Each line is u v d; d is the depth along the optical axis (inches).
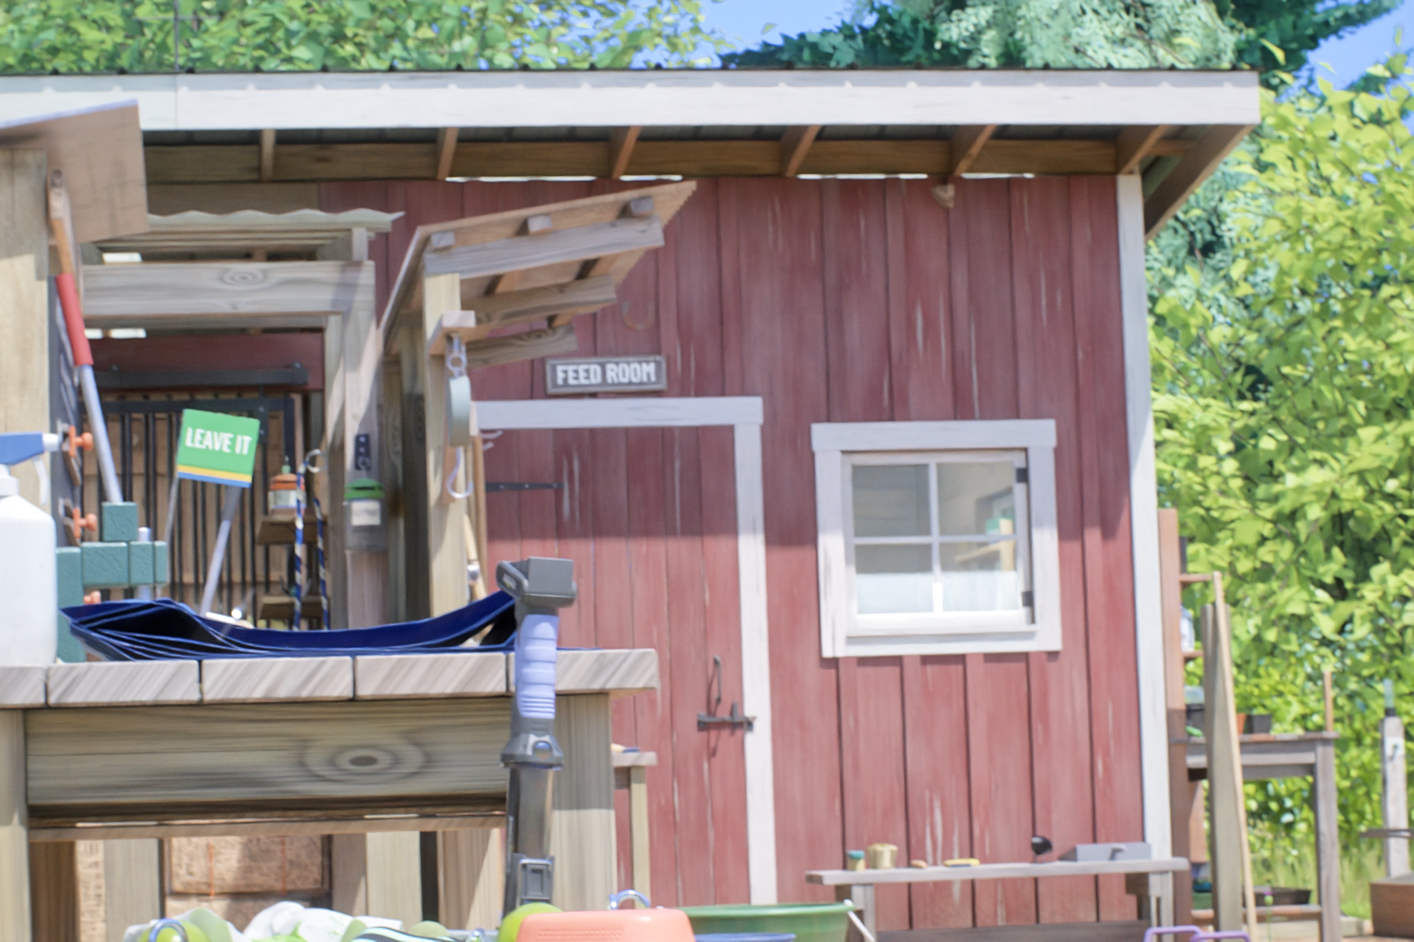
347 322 382.44
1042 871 472.65
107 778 128.88
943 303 497.59
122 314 379.32
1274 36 1064.57
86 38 826.85
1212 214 1035.44
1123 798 494.39
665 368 489.77
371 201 487.44
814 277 495.28
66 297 175.12
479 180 489.16
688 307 492.33
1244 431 924.87
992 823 491.38
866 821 488.89
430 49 915.86
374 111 463.96
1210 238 1079.10
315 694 127.72
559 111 467.47
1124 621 496.86
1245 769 503.30
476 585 367.33
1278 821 771.07
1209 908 503.64
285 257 548.72
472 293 412.12
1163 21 1084.95
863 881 469.08
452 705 130.94
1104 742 494.08
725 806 485.55
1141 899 484.89
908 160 499.61
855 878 468.96
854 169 498.36
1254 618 790.26
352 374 381.97
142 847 224.78
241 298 381.25
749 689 487.59
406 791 130.39
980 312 498.21
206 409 478.28
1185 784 499.89
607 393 488.83
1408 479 825.12
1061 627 495.49
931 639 491.90
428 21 945.06
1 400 230.95
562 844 130.43
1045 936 478.14
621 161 485.42
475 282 403.08
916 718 490.60
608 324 489.78
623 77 469.15
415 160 489.59
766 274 494.34
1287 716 776.33
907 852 489.29
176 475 230.75
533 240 363.27
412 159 489.55
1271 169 921.68
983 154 501.26
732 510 489.66
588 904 130.35
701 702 486.50
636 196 362.81
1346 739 790.63
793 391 493.28
